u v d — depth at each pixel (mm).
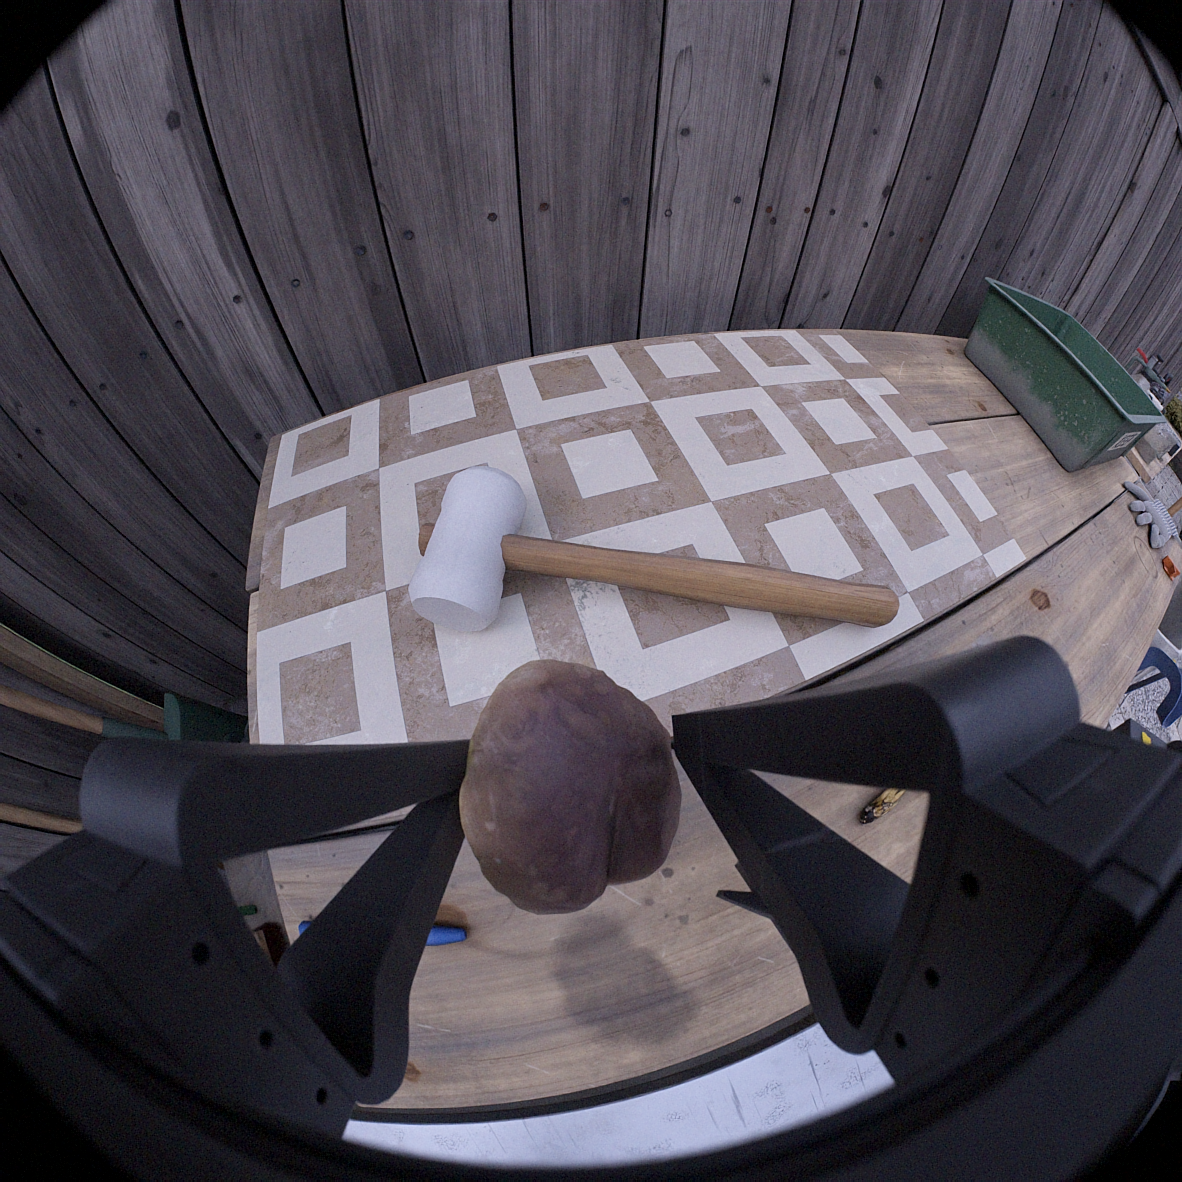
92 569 422
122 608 521
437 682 274
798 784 250
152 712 708
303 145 201
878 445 401
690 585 276
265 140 177
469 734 259
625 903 215
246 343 337
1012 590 325
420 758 66
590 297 466
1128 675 276
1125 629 305
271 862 205
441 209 316
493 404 402
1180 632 524
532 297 444
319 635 285
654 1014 179
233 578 616
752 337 484
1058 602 320
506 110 246
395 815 231
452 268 377
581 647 290
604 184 343
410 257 348
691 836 235
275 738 246
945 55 171
